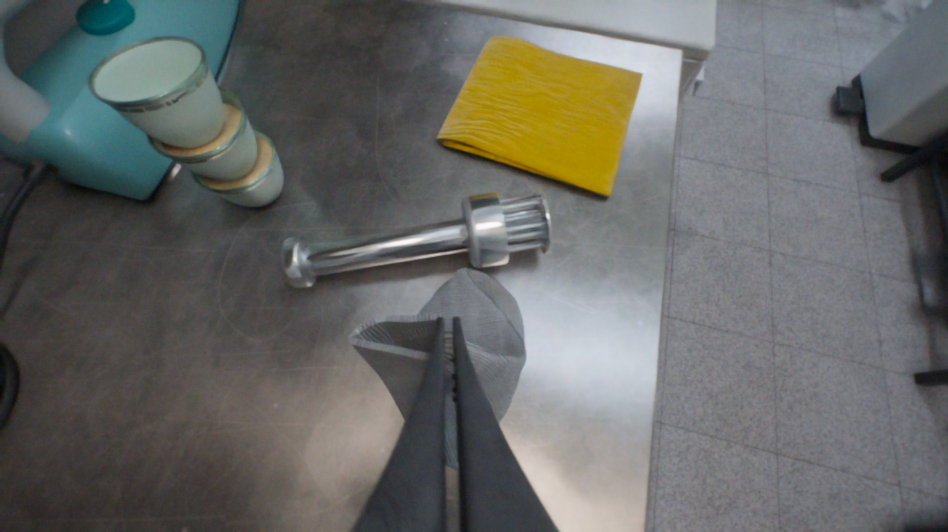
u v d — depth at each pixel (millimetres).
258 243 333
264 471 268
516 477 119
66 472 267
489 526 105
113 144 306
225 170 283
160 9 342
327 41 425
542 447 274
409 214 344
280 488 264
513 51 408
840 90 1483
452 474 268
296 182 356
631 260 329
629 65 414
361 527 105
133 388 288
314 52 418
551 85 395
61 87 297
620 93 388
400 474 119
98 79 234
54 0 380
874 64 1457
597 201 350
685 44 445
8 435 275
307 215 343
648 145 374
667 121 386
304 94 396
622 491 264
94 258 327
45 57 309
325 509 259
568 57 412
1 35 259
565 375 293
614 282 321
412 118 385
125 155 313
